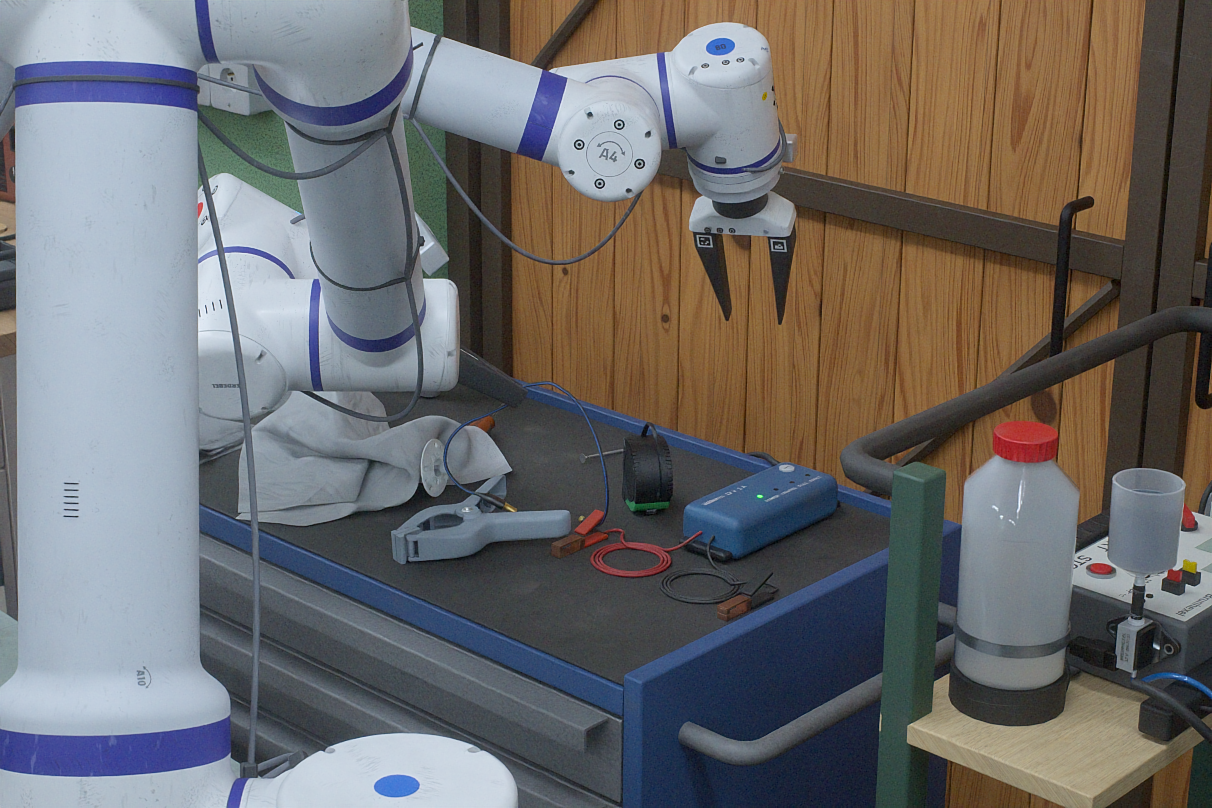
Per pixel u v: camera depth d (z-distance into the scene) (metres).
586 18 2.987
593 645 2.051
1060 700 1.755
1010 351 2.653
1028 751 1.705
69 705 1.438
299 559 2.258
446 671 2.091
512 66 2.216
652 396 3.075
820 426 2.882
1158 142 2.427
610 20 2.959
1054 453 1.700
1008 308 2.640
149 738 1.443
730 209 2.440
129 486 1.455
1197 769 2.202
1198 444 2.510
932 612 1.729
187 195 1.486
